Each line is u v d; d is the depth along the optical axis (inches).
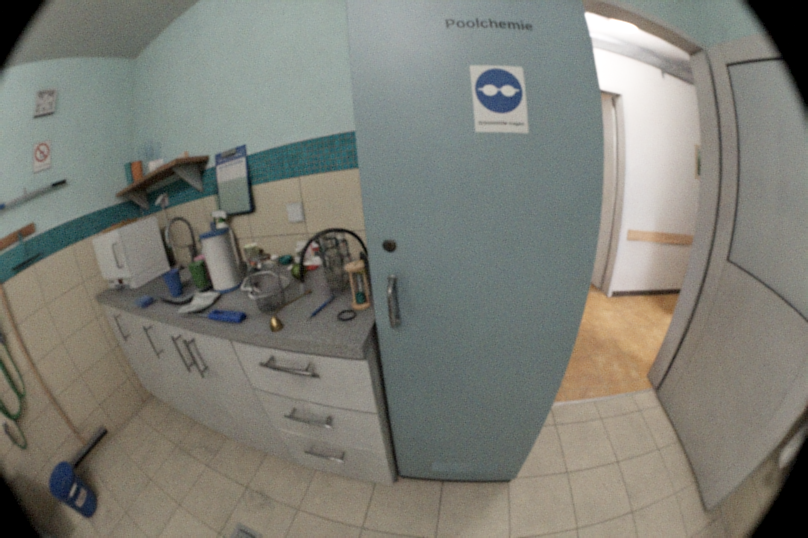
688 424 25.41
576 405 46.46
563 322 20.78
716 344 23.26
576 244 18.11
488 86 15.24
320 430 30.53
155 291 43.14
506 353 23.11
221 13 29.37
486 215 18.94
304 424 30.81
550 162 16.36
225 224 44.25
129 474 27.21
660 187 65.21
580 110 14.21
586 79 13.05
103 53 22.09
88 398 30.46
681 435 26.32
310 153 38.87
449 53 14.78
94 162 33.80
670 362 38.08
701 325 28.67
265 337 24.31
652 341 57.18
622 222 74.63
